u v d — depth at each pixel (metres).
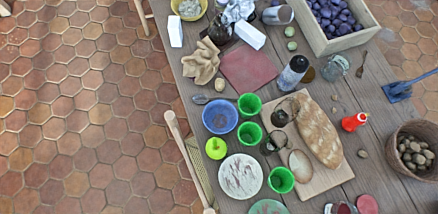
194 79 1.080
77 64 1.930
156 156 1.728
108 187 1.654
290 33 1.133
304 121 0.946
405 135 1.013
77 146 1.733
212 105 0.993
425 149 1.005
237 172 0.959
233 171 0.959
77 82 1.883
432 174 0.939
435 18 2.168
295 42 1.126
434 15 2.184
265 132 1.017
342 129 1.030
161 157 1.731
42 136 1.750
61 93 1.853
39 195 1.628
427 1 2.226
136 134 1.772
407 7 2.196
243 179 0.951
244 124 0.922
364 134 1.026
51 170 1.677
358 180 0.967
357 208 0.922
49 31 2.021
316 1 1.186
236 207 0.925
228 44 1.120
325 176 0.945
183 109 1.840
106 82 1.894
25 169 1.678
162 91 1.879
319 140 0.921
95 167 1.692
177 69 1.094
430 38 2.107
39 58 1.937
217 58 1.064
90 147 1.738
